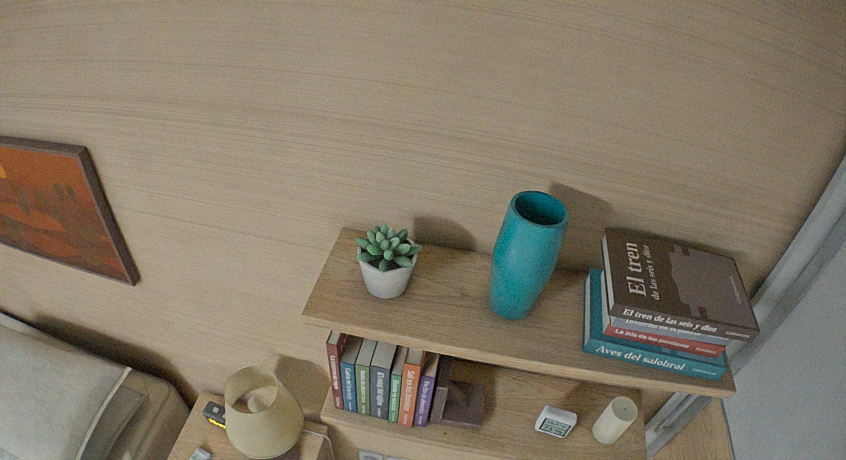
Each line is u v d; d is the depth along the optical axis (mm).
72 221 954
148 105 732
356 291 727
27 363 1072
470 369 1023
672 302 593
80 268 1077
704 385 638
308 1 577
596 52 556
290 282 973
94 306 1260
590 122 623
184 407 1469
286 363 1205
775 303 721
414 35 588
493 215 762
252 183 810
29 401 992
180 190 856
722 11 478
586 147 649
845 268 557
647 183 666
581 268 801
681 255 669
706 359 632
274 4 586
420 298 729
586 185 691
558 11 532
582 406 969
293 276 958
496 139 670
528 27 553
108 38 651
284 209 838
